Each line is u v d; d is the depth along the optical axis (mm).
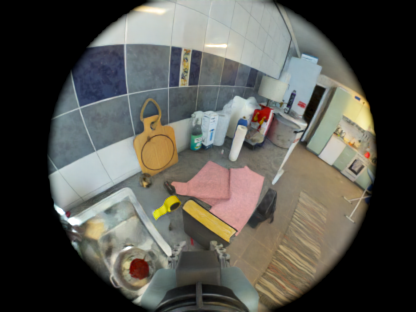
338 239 1157
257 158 929
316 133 2907
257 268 974
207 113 763
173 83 527
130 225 547
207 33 464
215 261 72
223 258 134
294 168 2448
